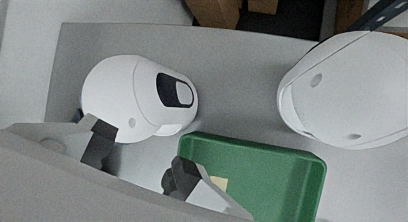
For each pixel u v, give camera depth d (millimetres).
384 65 79
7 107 278
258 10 944
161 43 257
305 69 108
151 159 258
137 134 141
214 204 72
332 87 91
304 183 199
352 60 86
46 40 314
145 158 261
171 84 160
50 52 326
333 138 102
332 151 195
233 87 228
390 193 177
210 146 231
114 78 125
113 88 124
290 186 203
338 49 93
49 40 319
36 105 322
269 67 217
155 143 257
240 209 68
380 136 87
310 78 103
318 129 107
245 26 987
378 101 80
